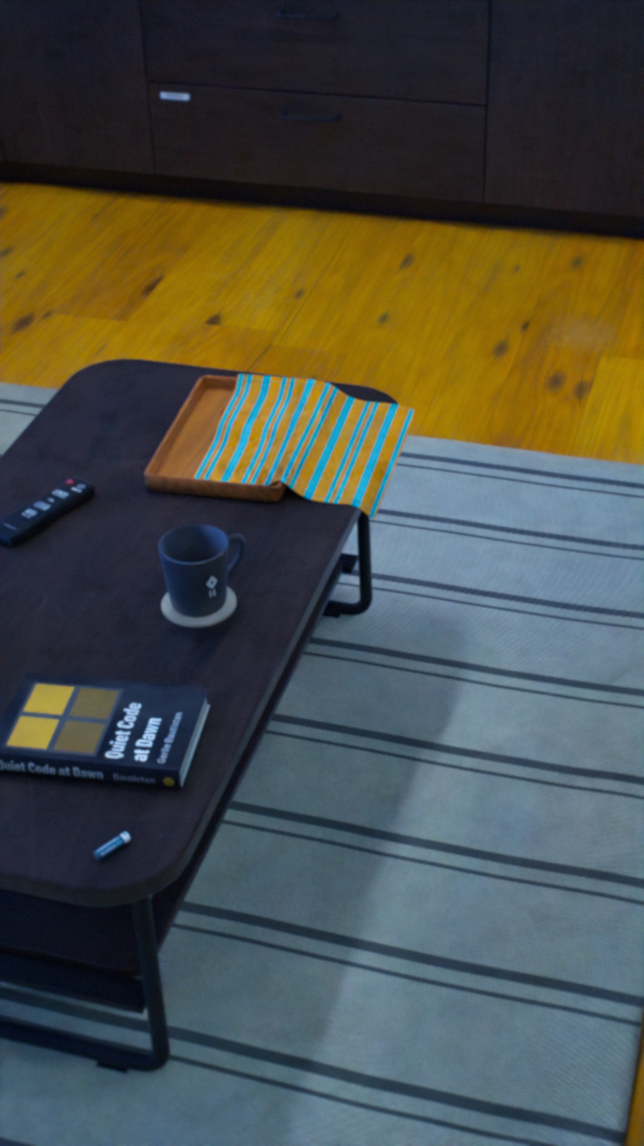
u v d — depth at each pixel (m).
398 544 2.799
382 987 1.993
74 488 2.200
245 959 2.037
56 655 1.923
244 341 3.467
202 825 1.693
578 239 3.862
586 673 2.491
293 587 2.024
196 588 1.935
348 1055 1.910
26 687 1.830
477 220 3.955
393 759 2.340
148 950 1.759
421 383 3.289
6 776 1.748
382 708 2.435
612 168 3.707
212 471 2.248
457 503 2.902
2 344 3.488
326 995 1.985
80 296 3.677
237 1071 1.896
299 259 3.812
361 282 3.697
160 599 2.011
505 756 2.338
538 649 2.544
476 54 3.646
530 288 3.645
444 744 2.364
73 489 2.198
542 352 3.387
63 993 1.850
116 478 2.253
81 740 1.752
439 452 3.044
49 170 4.228
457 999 1.975
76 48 3.927
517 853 2.176
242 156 3.964
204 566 1.915
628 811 2.232
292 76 3.805
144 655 1.918
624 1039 1.914
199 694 1.811
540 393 3.240
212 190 4.121
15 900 1.944
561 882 2.129
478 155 3.784
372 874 2.152
